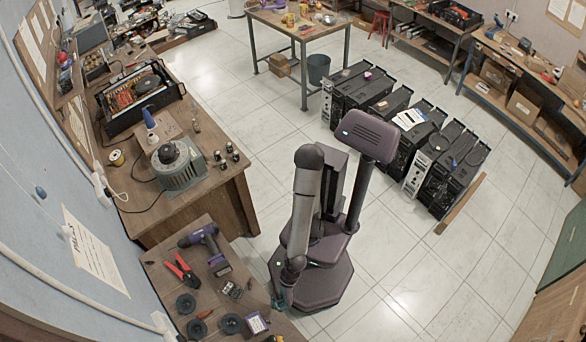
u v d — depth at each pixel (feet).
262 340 3.488
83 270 2.066
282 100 10.386
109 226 3.741
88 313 1.668
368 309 6.071
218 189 5.497
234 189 5.818
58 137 3.114
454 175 6.262
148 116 5.330
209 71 11.799
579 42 6.025
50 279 1.345
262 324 3.459
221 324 3.556
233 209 6.229
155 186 4.993
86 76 7.251
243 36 13.524
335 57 12.000
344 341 5.656
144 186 5.001
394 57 12.008
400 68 11.483
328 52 12.261
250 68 11.724
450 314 5.731
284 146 9.088
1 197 1.245
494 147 8.751
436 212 7.242
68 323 1.308
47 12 4.712
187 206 5.213
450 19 8.870
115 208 4.753
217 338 3.500
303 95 9.491
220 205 5.846
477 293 5.933
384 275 6.543
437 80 11.007
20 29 2.444
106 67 7.733
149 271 4.097
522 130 8.435
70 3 13.052
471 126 9.378
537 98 8.227
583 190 6.885
